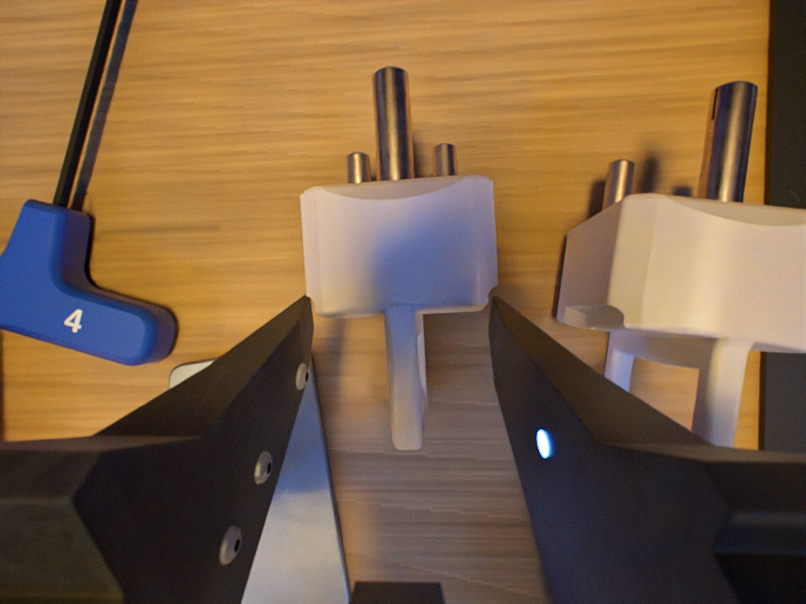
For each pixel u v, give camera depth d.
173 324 0.171
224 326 0.173
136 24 0.178
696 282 0.099
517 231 0.165
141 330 0.159
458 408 0.166
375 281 0.103
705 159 0.112
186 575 0.073
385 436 0.168
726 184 0.108
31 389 0.179
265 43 0.174
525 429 0.101
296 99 0.173
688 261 0.100
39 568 0.054
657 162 0.162
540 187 0.165
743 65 0.161
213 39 0.176
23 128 0.181
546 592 0.162
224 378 0.088
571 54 0.165
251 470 0.092
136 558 0.060
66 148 0.179
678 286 0.100
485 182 0.110
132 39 0.178
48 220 0.162
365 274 0.104
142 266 0.176
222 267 0.174
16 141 0.181
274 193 0.173
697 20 0.162
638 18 0.164
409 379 0.105
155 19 0.178
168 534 0.067
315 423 0.166
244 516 0.091
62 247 0.164
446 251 0.104
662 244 0.102
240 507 0.089
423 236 0.103
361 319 0.169
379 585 0.058
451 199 0.104
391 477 0.167
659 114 0.162
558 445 0.086
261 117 0.174
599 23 0.165
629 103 0.163
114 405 0.176
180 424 0.076
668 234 0.102
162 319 0.165
